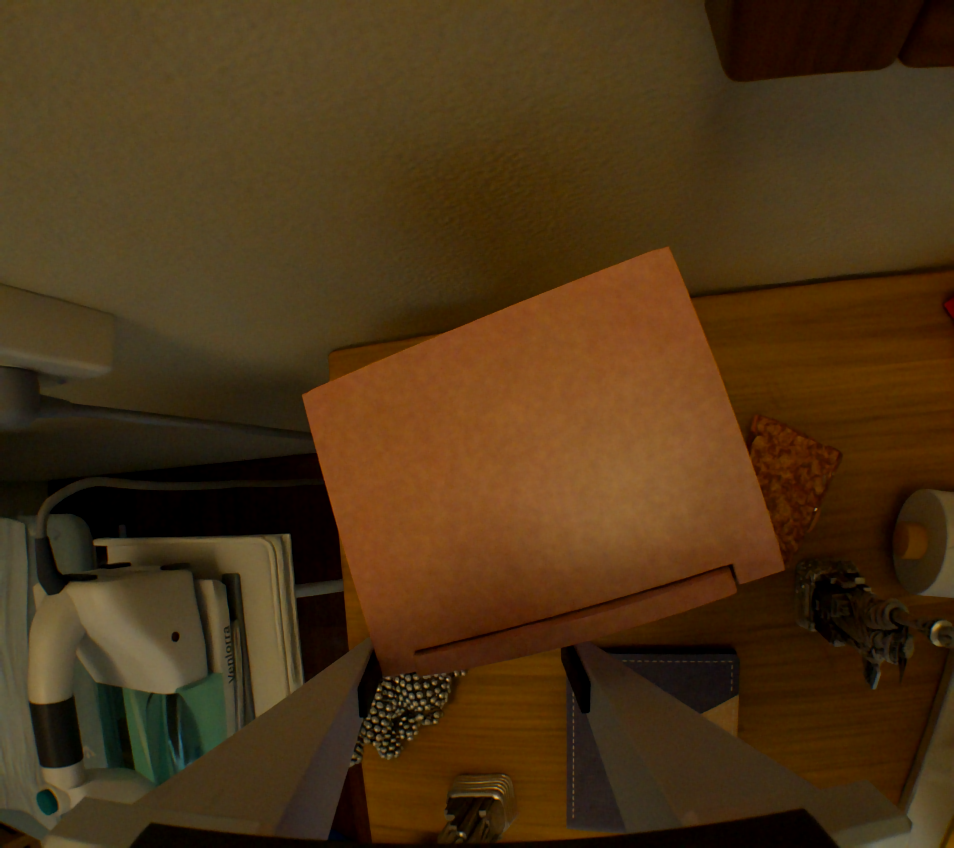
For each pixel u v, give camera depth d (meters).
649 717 0.101
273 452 1.227
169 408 0.561
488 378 0.138
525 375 0.136
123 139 0.135
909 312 0.285
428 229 0.219
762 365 0.308
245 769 0.082
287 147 0.153
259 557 0.442
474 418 0.139
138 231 0.189
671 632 0.314
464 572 0.138
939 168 0.173
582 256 0.259
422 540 0.141
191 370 0.410
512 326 0.137
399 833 0.354
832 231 0.235
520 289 0.300
